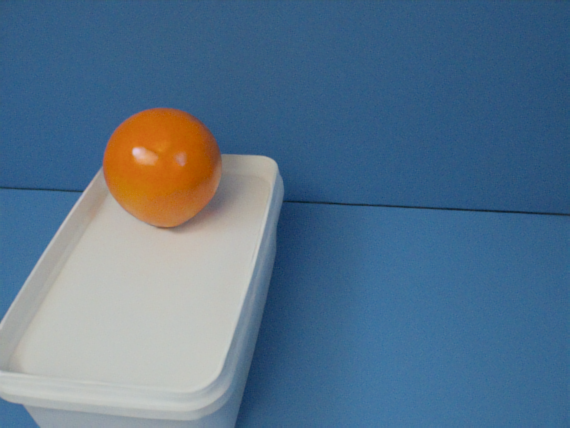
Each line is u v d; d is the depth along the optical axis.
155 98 0.521
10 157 0.590
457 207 0.546
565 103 0.467
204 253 0.423
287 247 0.524
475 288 0.475
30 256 0.536
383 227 0.536
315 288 0.486
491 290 0.473
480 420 0.391
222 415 0.359
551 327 0.443
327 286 0.487
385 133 0.509
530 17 0.430
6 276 0.519
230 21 0.466
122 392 0.327
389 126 0.504
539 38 0.439
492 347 0.433
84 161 0.579
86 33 0.491
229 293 0.393
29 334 0.378
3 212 0.586
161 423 0.349
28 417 0.413
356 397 0.409
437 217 0.541
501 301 0.464
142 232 0.444
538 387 0.406
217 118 0.525
